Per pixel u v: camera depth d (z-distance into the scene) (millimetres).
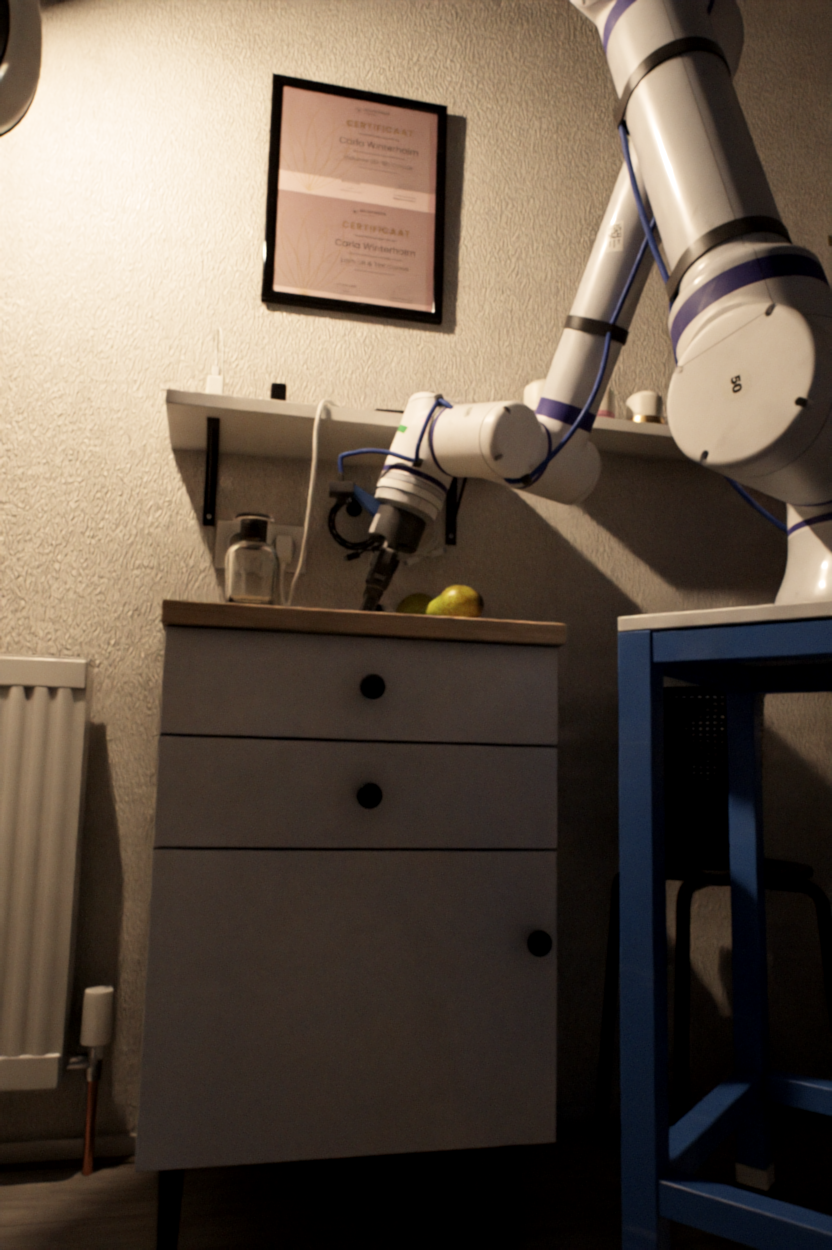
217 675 1064
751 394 821
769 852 1643
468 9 1727
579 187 1732
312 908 1054
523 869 1117
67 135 1519
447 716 1120
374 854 1078
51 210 1497
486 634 1129
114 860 1391
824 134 1881
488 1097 1071
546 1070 1091
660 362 1722
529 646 1156
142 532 1464
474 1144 1061
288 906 1048
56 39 1536
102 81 1545
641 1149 858
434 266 1626
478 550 1590
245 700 1067
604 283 1209
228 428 1396
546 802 1135
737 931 1190
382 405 1585
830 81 1902
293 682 1083
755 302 837
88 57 1545
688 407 871
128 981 1373
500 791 1123
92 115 1534
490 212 1682
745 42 1865
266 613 1071
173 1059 999
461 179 1677
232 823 1046
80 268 1496
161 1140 986
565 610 1613
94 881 1380
